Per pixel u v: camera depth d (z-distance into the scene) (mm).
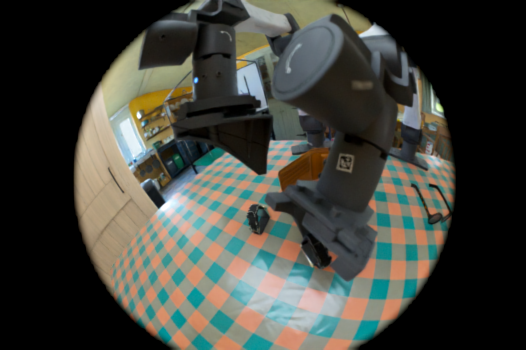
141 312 87
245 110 150
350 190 87
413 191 185
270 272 180
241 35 1330
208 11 51
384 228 167
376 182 82
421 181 188
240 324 110
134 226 548
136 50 471
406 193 193
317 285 142
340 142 94
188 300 144
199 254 231
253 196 346
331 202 95
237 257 214
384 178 258
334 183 97
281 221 261
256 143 152
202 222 309
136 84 1311
